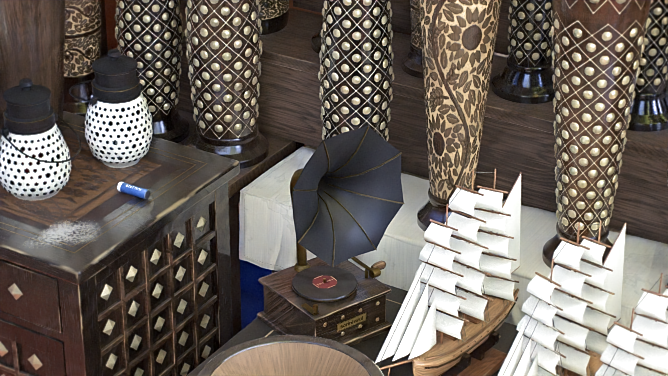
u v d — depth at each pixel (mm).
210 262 2355
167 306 2279
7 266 2118
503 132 2292
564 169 2082
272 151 2477
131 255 2150
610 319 2016
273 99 2495
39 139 2156
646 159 2186
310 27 2547
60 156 2180
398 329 1890
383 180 2059
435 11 2069
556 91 2043
